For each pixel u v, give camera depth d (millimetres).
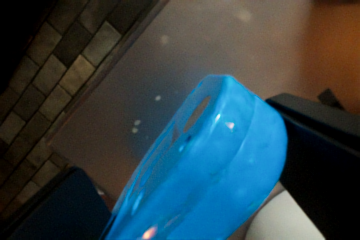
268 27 87
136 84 98
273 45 89
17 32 897
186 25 89
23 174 1139
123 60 95
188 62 93
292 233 97
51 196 54
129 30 866
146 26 90
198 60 93
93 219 66
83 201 64
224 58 92
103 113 104
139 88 99
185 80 96
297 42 88
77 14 858
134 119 104
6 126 1050
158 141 89
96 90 100
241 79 94
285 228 100
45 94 980
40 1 852
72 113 105
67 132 109
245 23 87
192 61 93
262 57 91
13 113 1024
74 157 114
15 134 1061
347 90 93
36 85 969
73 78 946
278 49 89
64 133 109
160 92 99
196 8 86
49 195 54
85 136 109
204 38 90
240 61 92
